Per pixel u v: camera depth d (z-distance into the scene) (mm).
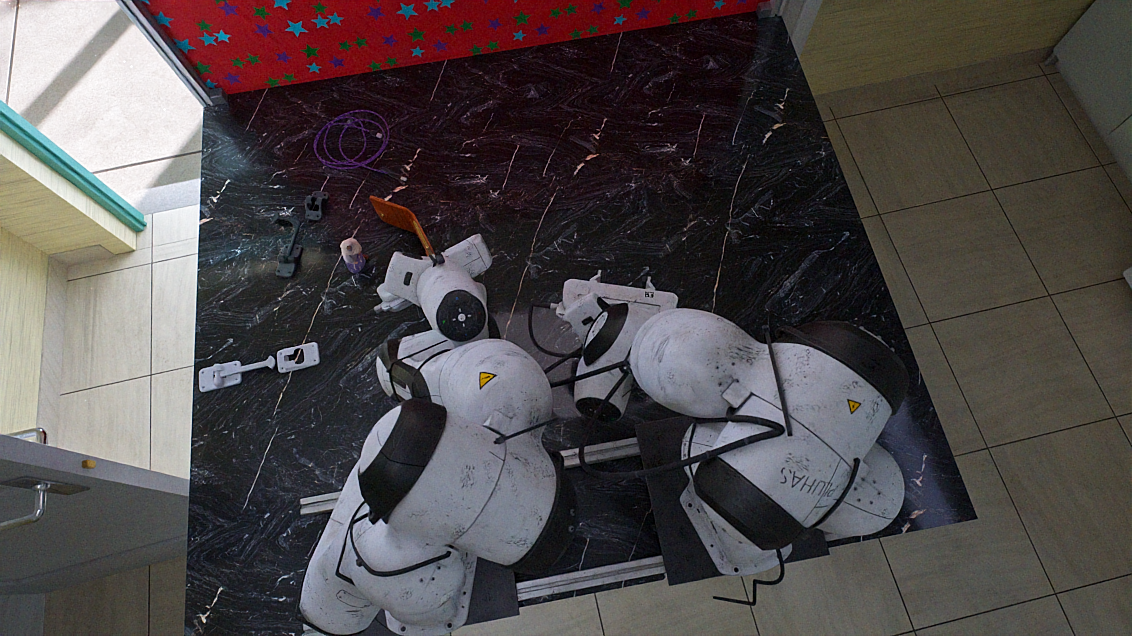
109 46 2829
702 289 1389
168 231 2485
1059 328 2254
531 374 658
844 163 2518
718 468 555
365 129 1554
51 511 1331
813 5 2076
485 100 1585
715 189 1478
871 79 2525
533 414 651
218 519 1242
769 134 1528
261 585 1197
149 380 2270
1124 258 2343
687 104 1565
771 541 539
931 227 2408
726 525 553
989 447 2114
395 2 1455
